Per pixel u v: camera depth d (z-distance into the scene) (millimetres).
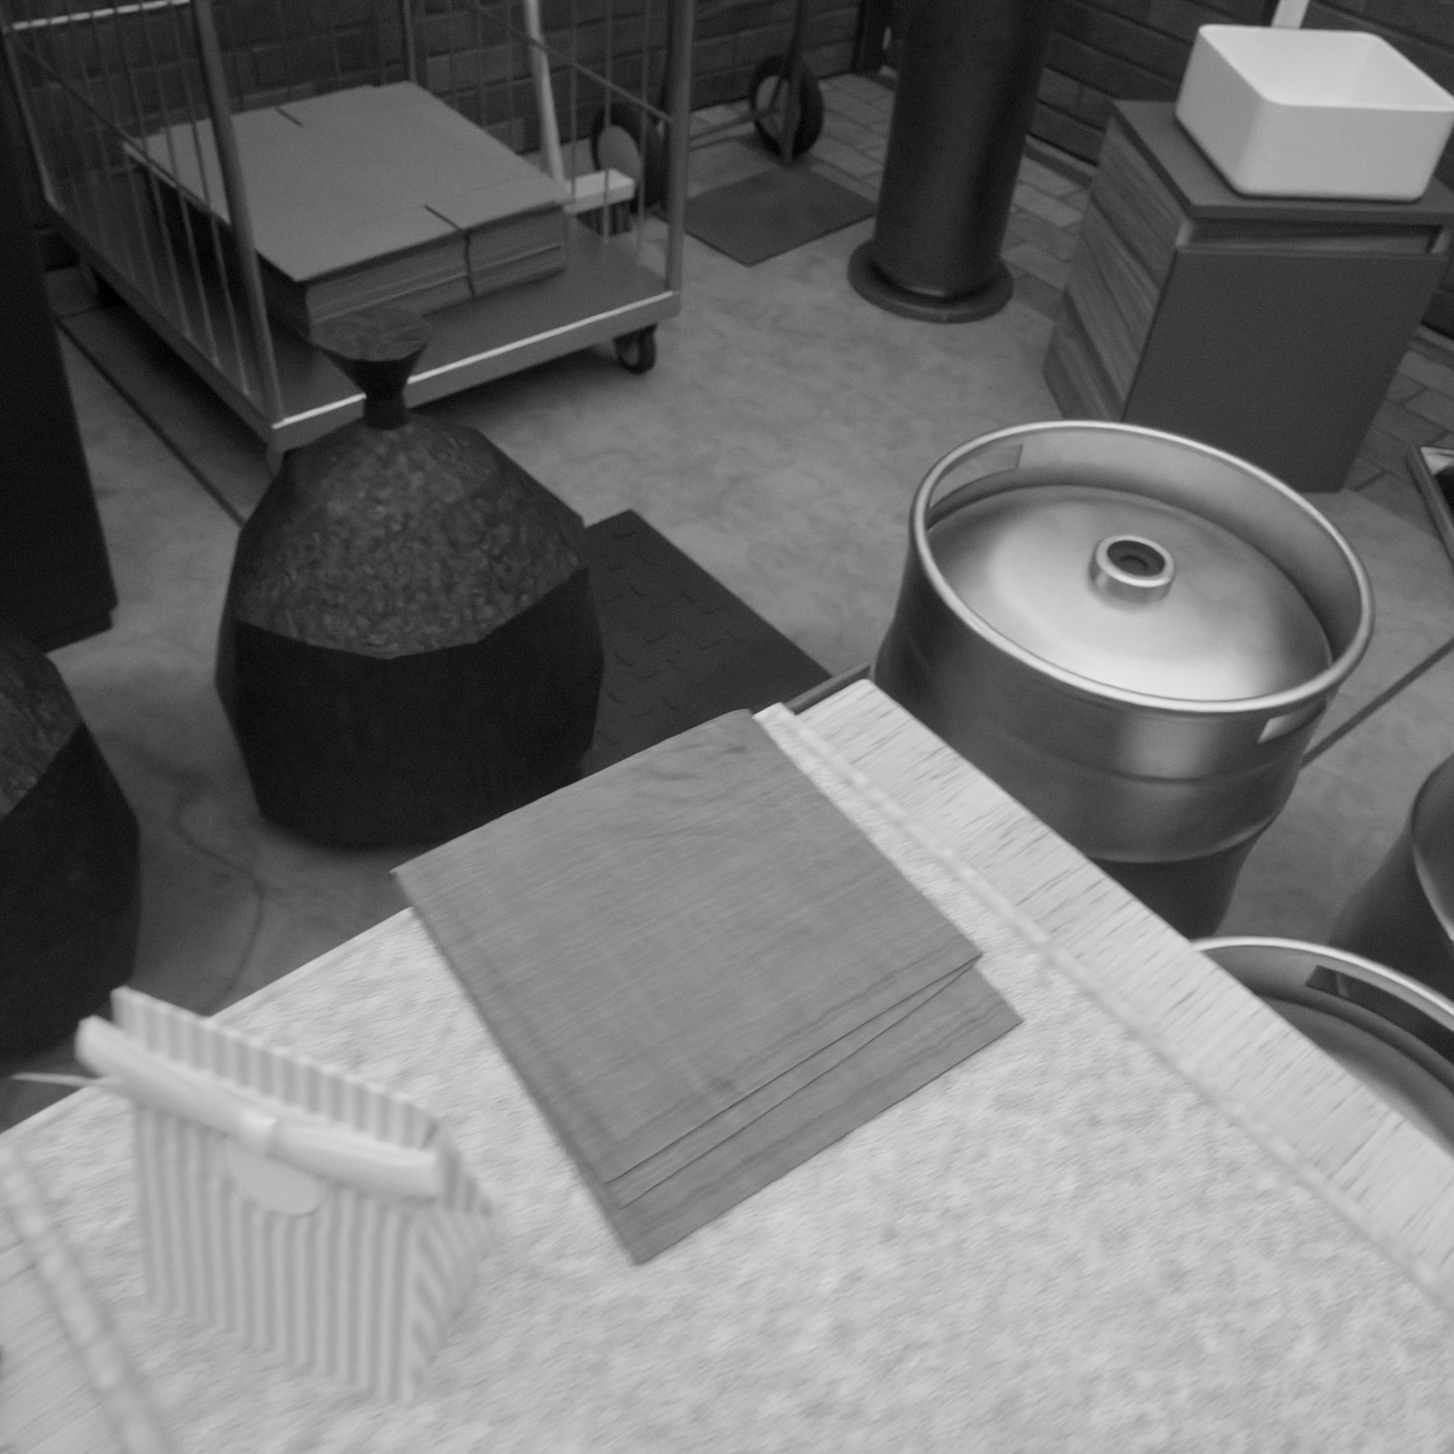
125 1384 371
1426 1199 446
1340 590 1181
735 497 2051
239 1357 378
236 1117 326
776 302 2485
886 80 3289
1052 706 1045
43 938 1184
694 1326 394
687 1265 407
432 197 2019
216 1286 373
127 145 2060
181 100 2330
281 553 1288
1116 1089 461
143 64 2260
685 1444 372
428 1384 377
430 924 480
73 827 1176
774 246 2624
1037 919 514
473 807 1451
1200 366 1994
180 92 2321
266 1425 367
